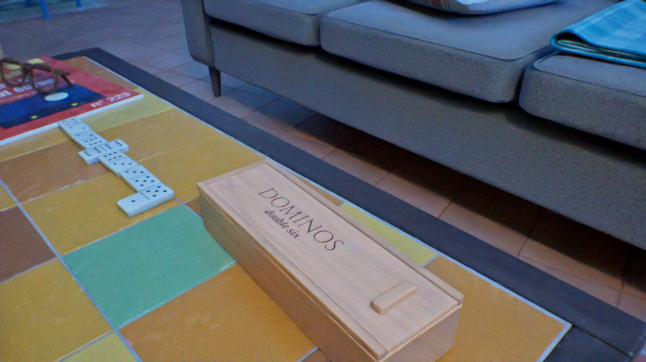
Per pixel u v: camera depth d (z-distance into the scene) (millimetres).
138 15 2981
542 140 927
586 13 1129
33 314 352
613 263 1049
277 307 357
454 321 307
